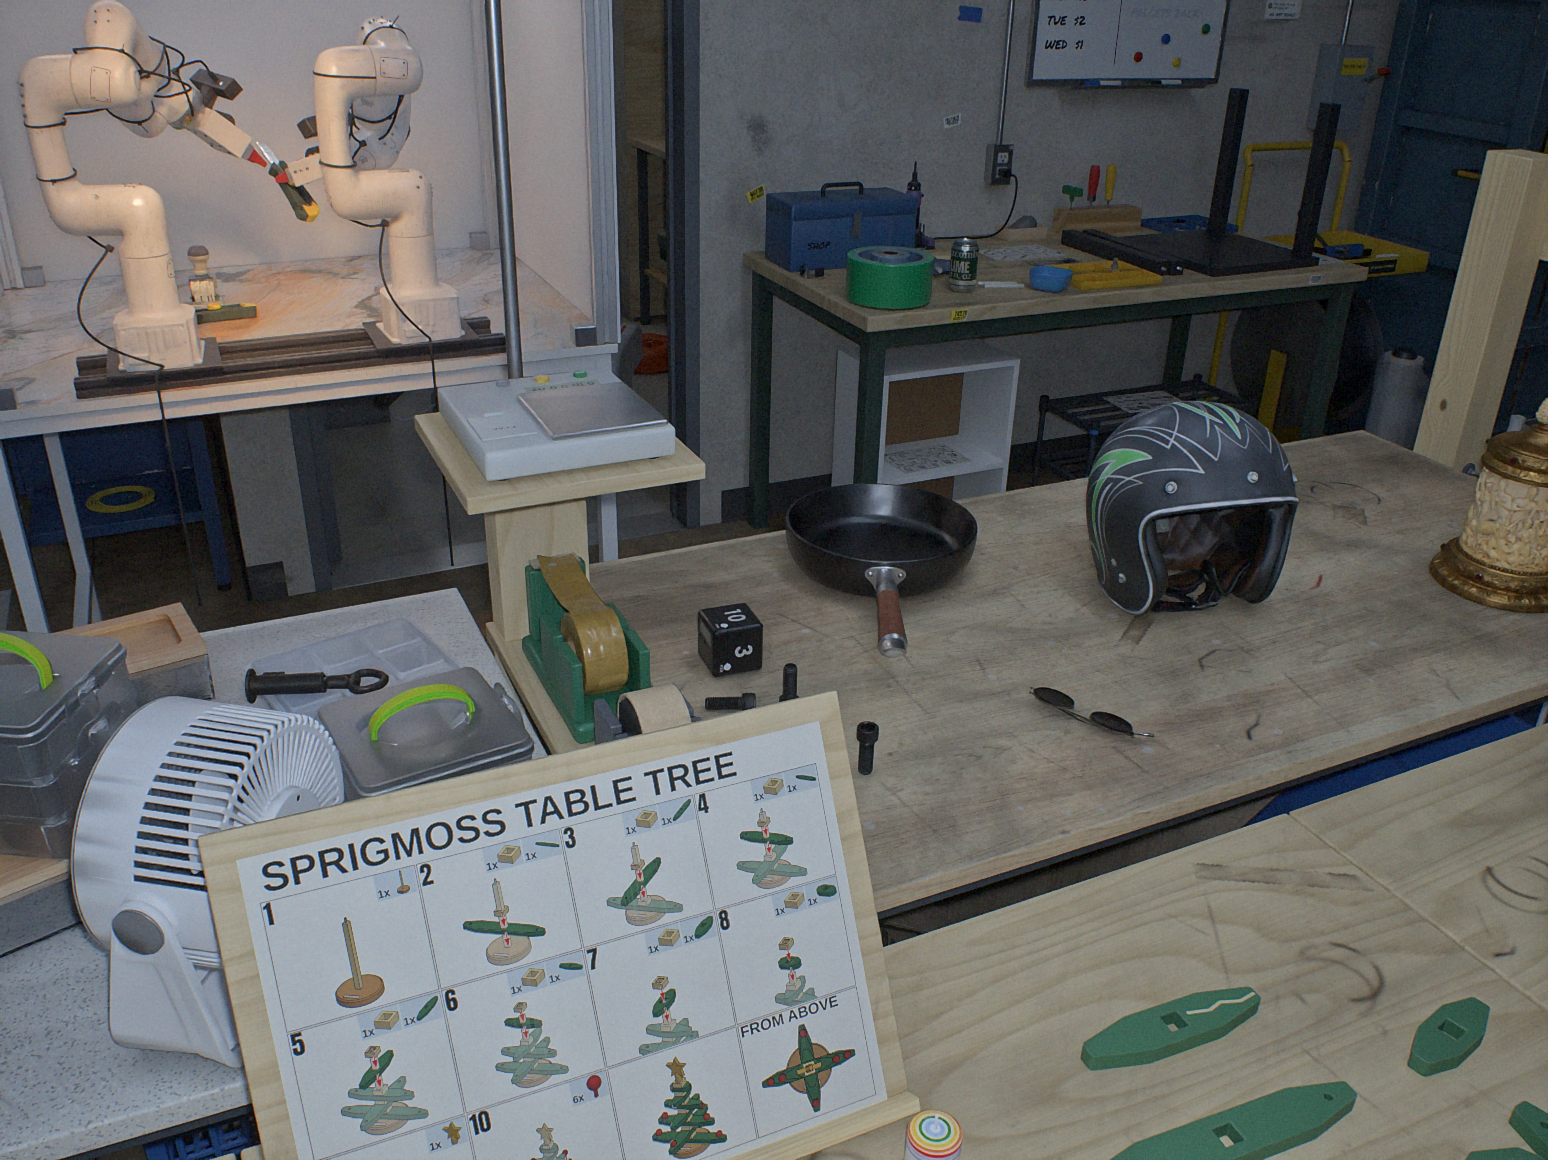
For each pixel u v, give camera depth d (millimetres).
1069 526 1910
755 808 960
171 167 2728
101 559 3511
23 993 1026
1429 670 1555
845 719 1427
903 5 3390
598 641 1355
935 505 1835
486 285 2750
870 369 2999
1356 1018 1096
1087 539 1870
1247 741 1407
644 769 928
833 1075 975
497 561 1515
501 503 1262
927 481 3599
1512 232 2100
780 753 970
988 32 3530
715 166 3358
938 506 1832
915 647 1575
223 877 816
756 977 954
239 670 1485
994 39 3546
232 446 3126
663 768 934
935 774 1338
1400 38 3999
